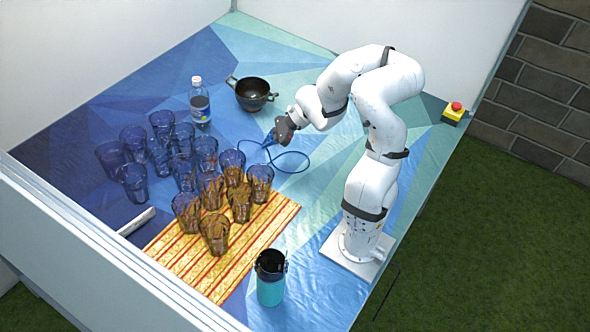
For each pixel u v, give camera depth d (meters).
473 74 1.672
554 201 2.450
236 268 1.244
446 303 2.000
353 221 1.039
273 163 1.520
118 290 0.488
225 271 1.235
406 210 1.428
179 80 1.776
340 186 1.474
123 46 1.682
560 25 2.074
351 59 0.973
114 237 0.430
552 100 2.322
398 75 0.899
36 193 0.457
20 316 1.820
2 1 1.231
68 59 1.502
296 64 1.905
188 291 0.399
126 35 1.669
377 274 1.268
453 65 1.696
